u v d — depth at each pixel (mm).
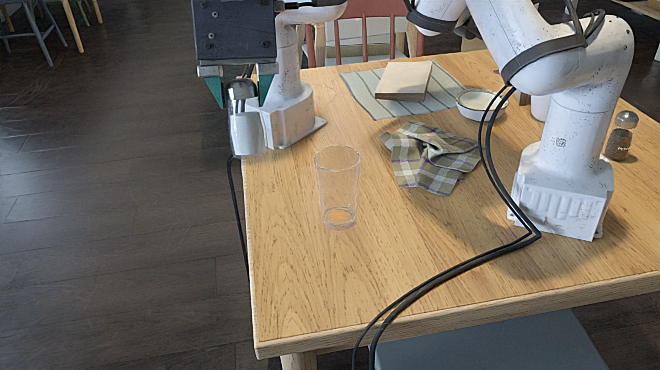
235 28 497
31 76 3215
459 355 872
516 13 556
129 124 2611
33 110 2798
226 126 2550
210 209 1986
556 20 3720
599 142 656
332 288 634
